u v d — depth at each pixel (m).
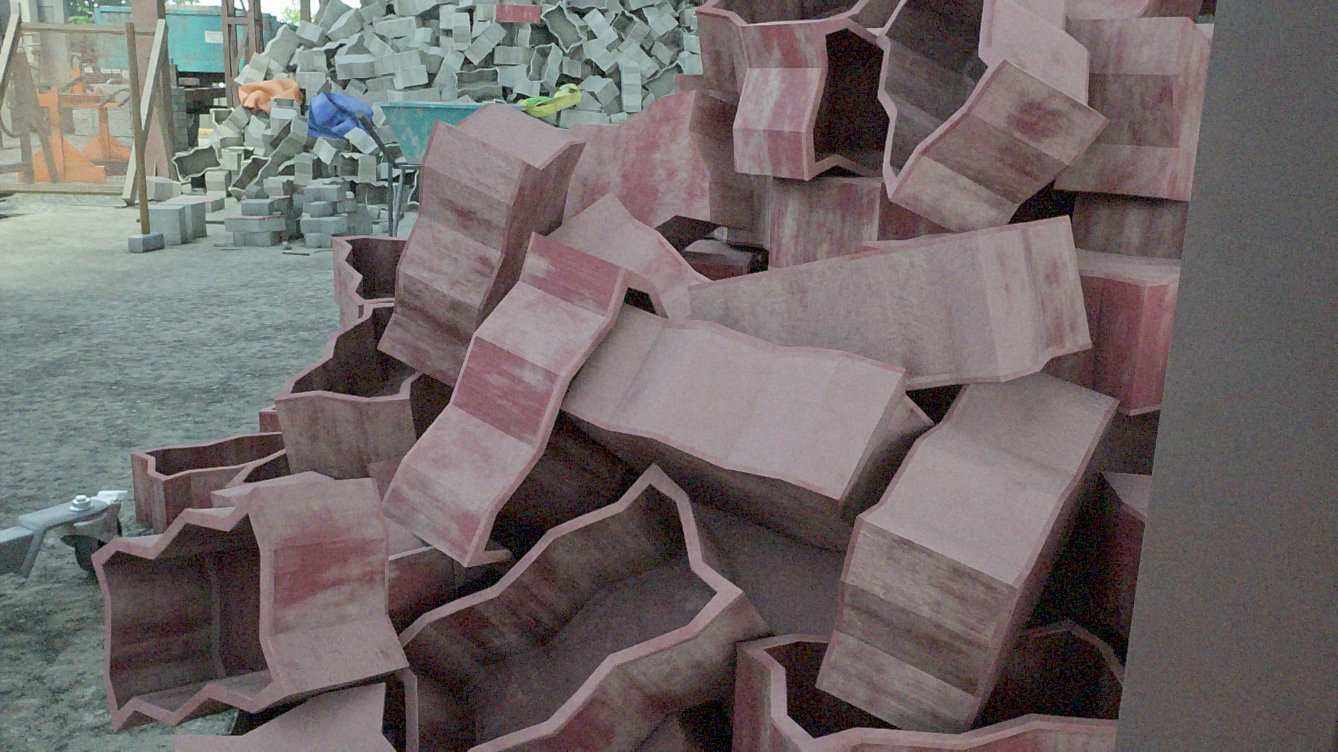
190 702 0.904
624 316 0.987
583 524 0.940
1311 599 0.111
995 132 0.936
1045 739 0.774
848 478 0.797
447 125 1.175
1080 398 0.904
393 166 5.002
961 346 0.841
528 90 6.883
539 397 0.954
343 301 1.737
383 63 6.889
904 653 0.786
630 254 1.214
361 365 1.460
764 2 1.412
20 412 2.331
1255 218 0.121
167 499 1.654
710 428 0.886
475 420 0.987
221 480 1.701
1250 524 0.121
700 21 1.372
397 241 1.834
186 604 1.048
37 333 3.052
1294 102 0.115
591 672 0.971
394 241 1.834
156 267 4.188
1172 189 1.017
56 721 1.218
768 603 0.966
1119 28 1.024
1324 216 0.110
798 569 0.977
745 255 1.411
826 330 0.914
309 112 6.902
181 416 2.339
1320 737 0.110
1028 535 0.764
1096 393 0.919
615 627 0.988
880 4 1.369
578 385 0.968
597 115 6.637
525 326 0.987
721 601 0.846
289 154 6.735
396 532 1.078
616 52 7.246
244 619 1.040
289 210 5.244
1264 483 0.119
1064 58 0.977
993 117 0.926
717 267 1.379
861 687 0.810
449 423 0.992
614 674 0.856
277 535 0.846
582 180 1.393
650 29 7.376
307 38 7.470
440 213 1.223
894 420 0.859
